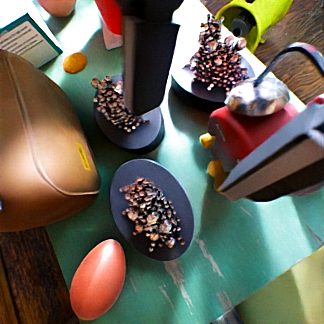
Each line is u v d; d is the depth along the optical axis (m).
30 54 0.274
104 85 0.175
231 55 0.188
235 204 0.207
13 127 0.136
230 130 0.120
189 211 0.178
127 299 0.196
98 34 0.303
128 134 0.209
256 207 0.203
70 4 0.301
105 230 0.218
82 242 0.218
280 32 1.241
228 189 0.054
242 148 0.112
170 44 0.058
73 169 0.157
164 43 0.056
